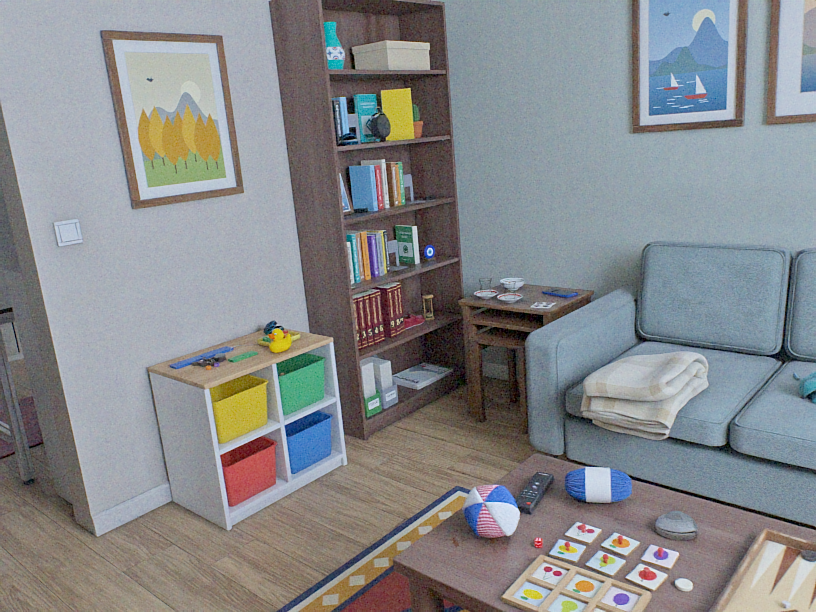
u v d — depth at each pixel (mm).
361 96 3157
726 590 1286
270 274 3017
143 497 2660
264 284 2999
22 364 4777
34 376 2724
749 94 2628
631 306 2836
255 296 2970
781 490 2037
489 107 3393
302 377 2718
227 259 2847
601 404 2236
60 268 2356
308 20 2741
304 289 3164
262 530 2485
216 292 2823
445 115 3370
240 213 2871
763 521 1536
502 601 1351
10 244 2826
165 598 2156
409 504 2573
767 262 2489
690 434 2150
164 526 2568
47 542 2529
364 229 3388
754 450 2031
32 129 2246
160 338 2658
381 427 3239
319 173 2911
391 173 3233
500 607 1337
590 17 2958
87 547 2474
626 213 3061
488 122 3418
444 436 3110
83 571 2333
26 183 2249
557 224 3300
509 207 3455
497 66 3310
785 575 1348
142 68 2486
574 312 2701
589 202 3165
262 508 2630
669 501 1645
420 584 1509
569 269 3316
